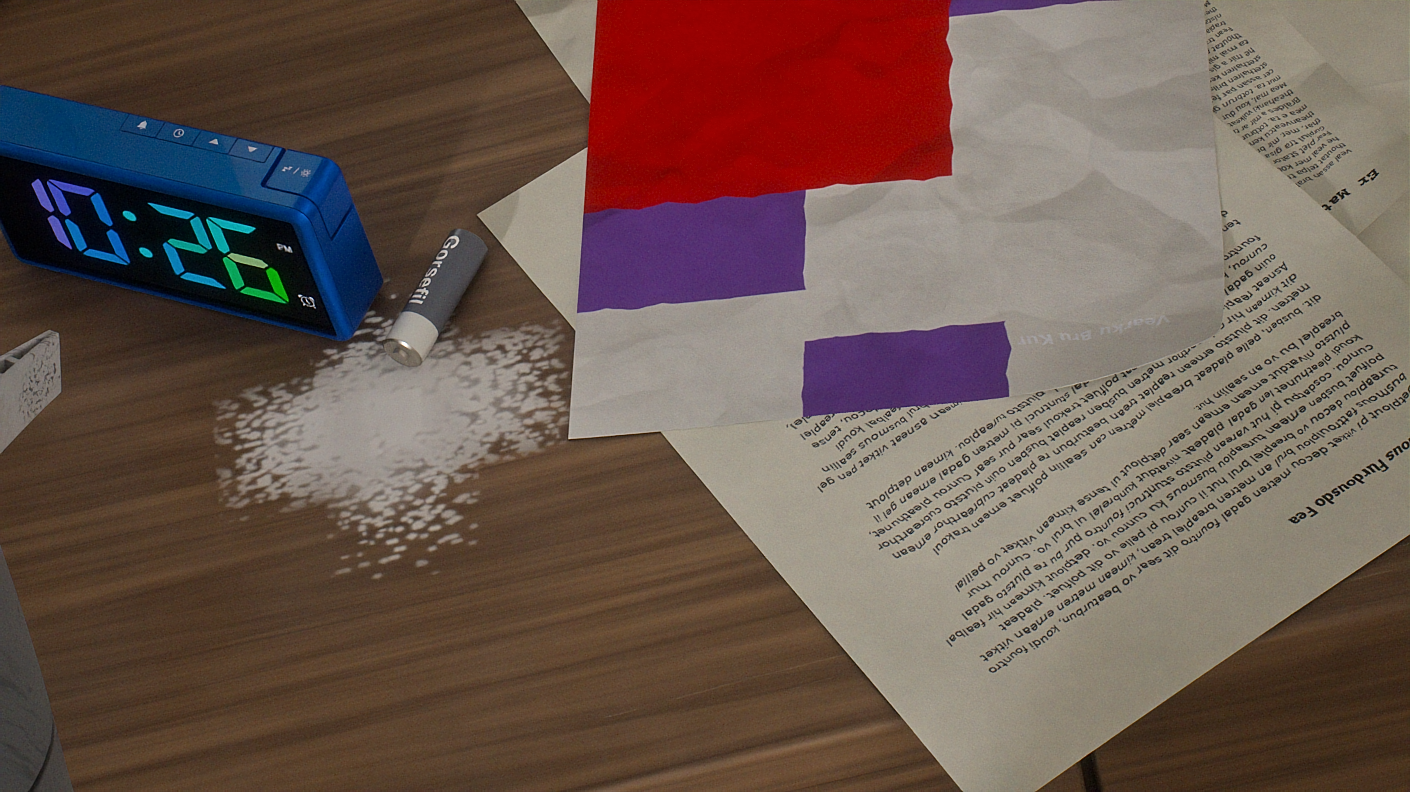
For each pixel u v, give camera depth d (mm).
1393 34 1263
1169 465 1162
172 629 1196
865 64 1297
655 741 1133
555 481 1206
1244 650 1118
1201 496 1152
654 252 1260
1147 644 1121
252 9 1378
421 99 1331
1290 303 1194
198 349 1272
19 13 1401
